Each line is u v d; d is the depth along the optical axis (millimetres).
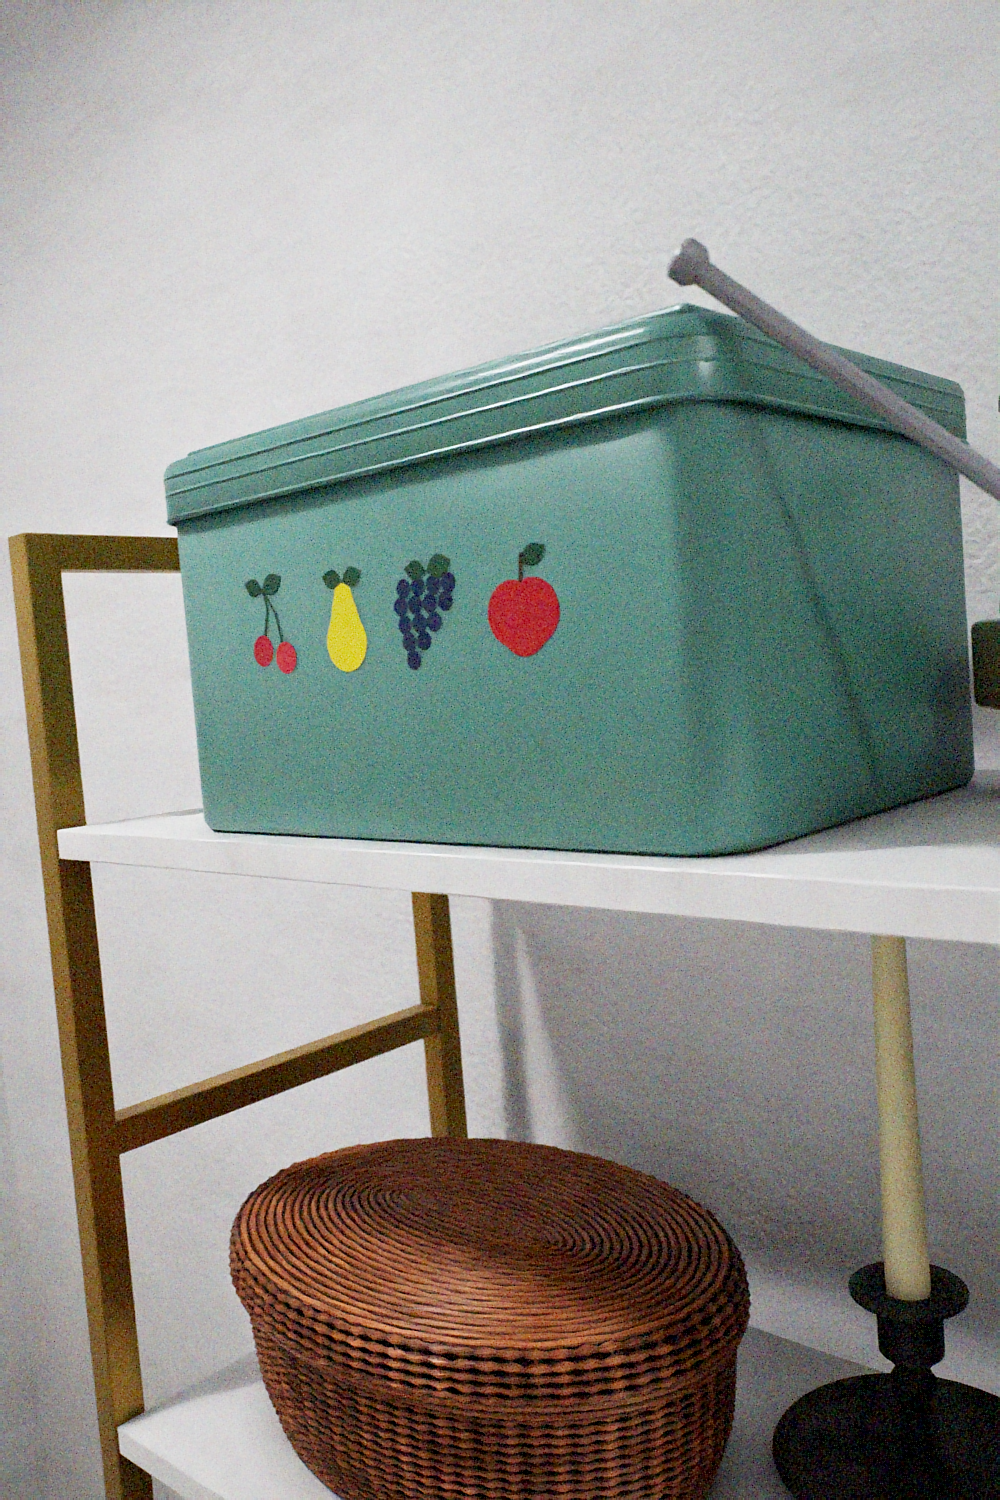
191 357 1134
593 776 444
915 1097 588
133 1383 710
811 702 449
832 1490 598
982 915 339
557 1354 545
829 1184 776
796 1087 785
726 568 413
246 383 1084
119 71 1164
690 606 413
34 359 1320
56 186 1257
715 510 411
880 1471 609
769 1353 724
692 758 417
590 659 440
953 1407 652
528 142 852
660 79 778
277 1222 694
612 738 437
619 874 421
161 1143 1306
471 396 460
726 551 412
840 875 372
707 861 415
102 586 1274
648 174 790
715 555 411
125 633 1254
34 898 1441
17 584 678
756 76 734
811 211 719
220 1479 647
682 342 403
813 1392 663
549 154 841
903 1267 590
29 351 1325
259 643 566
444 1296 594
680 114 771
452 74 891
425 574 491
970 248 662
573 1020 904
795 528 442
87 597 1296
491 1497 563
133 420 1207
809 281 725
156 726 1233
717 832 417
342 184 978
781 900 380
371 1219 682
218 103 1071
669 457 411
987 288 658
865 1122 755
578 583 440
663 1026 850
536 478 448
